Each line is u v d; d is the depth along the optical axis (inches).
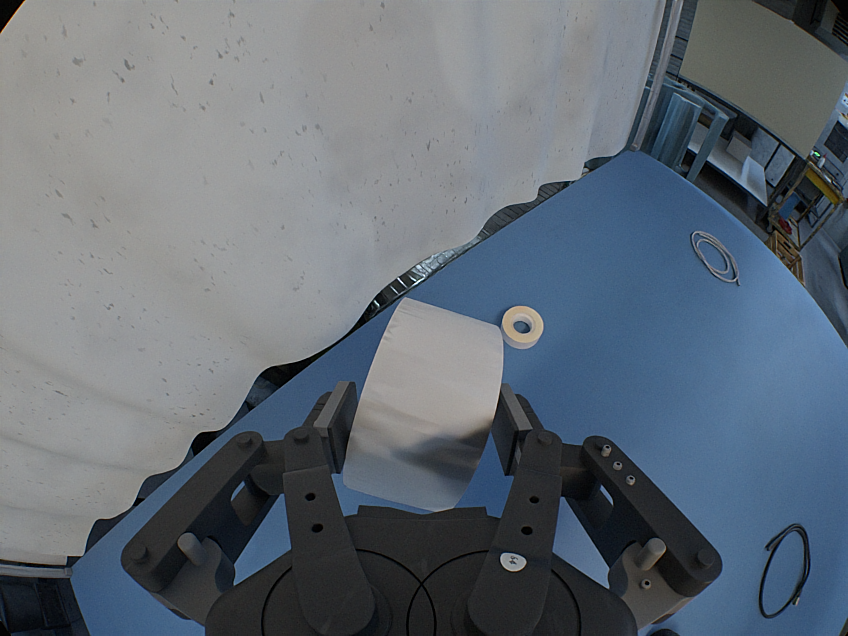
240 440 2.91
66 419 5.76
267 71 5.39
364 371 14.38
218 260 8.06
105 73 2.21
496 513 10.62
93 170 3.52
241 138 6.21
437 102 9.45
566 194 19.63
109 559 8.44
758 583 5.06
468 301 15.75
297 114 7.07
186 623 7.34
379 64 7.14
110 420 7.96
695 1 43.40
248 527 2.51
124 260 5.99
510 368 13.71
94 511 8.40
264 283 10.03
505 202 18.90
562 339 14.12
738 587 5.58
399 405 4.06
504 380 13.46
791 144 30.17
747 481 8.49
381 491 4.45
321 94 7.11
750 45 21.81
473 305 15.60
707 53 35.40
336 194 10.39
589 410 12.23
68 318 4.81
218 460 2.58
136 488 11.21
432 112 9.74
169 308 8.45
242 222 7.93
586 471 2.93
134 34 2.11
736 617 4.54
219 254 7.95
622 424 11.65
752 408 10.30
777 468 8.06
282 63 5.52
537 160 16.27
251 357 13.52
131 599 7.24
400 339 4.49
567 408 12.43
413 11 5.92
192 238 6.92
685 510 8.93
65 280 4.43
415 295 16.27
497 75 10.46
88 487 7.80
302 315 12.51
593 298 15.08
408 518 2.29
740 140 57.94
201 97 4.59
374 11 5.46
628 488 2.31
